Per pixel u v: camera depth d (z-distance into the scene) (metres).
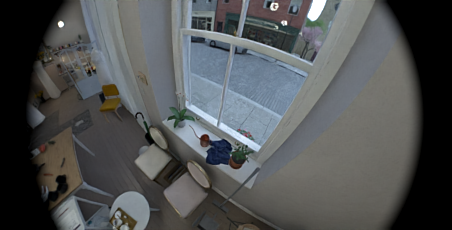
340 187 0.369
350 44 0.288
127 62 0.931
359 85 0.210
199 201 1.119
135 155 1.738
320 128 0.356
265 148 0.950
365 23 0.208
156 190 1.436
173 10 0.648
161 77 0.945
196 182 1.280
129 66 0.964
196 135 1.114
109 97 2.160
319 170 0.403
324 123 0.342
